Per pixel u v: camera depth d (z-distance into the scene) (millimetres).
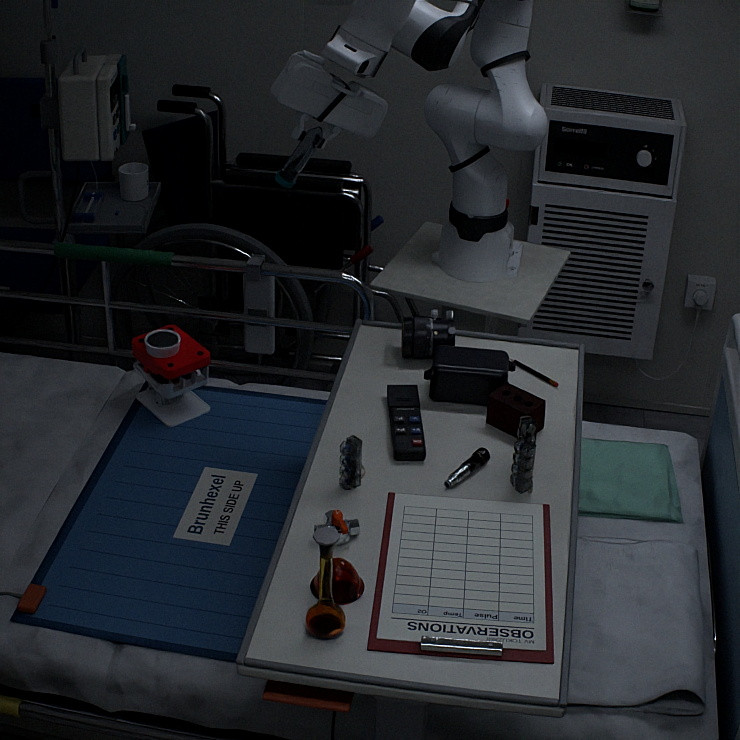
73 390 2448
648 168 3065
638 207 3107
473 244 2505
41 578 1959
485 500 1741
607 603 1954
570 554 1640
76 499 2150
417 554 1636
